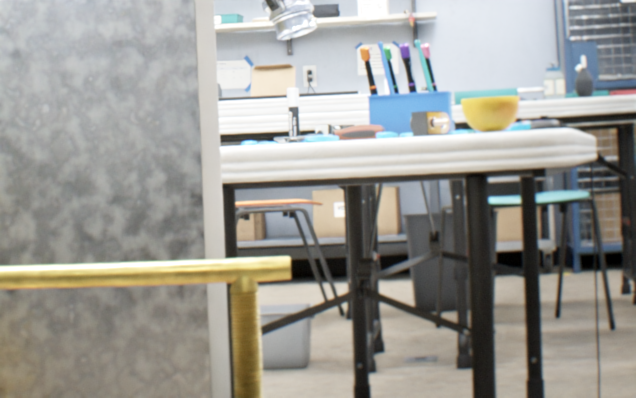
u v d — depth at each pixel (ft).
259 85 27.682
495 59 27.998
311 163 6.681
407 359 15.419
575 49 25.632
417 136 6.758
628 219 20.012
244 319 3.512
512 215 25.760
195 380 4.903
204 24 5.049
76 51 4.895
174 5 5.022
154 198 4.927
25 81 4.829
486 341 6.683
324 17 27.797
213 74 5.040
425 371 14.503
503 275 25.917
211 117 5.022
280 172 6.716
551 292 22.057
